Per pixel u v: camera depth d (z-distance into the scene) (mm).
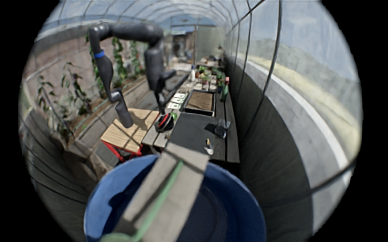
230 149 530
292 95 293
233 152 513
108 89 460
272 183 304
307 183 123
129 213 149
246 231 158
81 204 334
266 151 449
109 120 1460
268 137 463
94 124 1136
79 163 852
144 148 1285
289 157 260
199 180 247
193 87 1160
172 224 146
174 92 2593
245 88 985
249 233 139
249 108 827
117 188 274
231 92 1708
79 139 849
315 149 141
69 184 435
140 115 839
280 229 101
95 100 1659
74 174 680
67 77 1375
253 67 747
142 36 221
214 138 594
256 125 645
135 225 126
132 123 730
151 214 137
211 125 677
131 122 716
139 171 341
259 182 409
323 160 92
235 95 1402
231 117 751
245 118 745
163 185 230
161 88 357
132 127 721
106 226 132
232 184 265
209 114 731
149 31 214
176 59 7329
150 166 348
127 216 140
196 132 628
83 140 921
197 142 569
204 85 1220
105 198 206
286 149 293
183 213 172
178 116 747
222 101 913
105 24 222
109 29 246
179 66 5119
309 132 179
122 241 71
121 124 739
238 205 259
